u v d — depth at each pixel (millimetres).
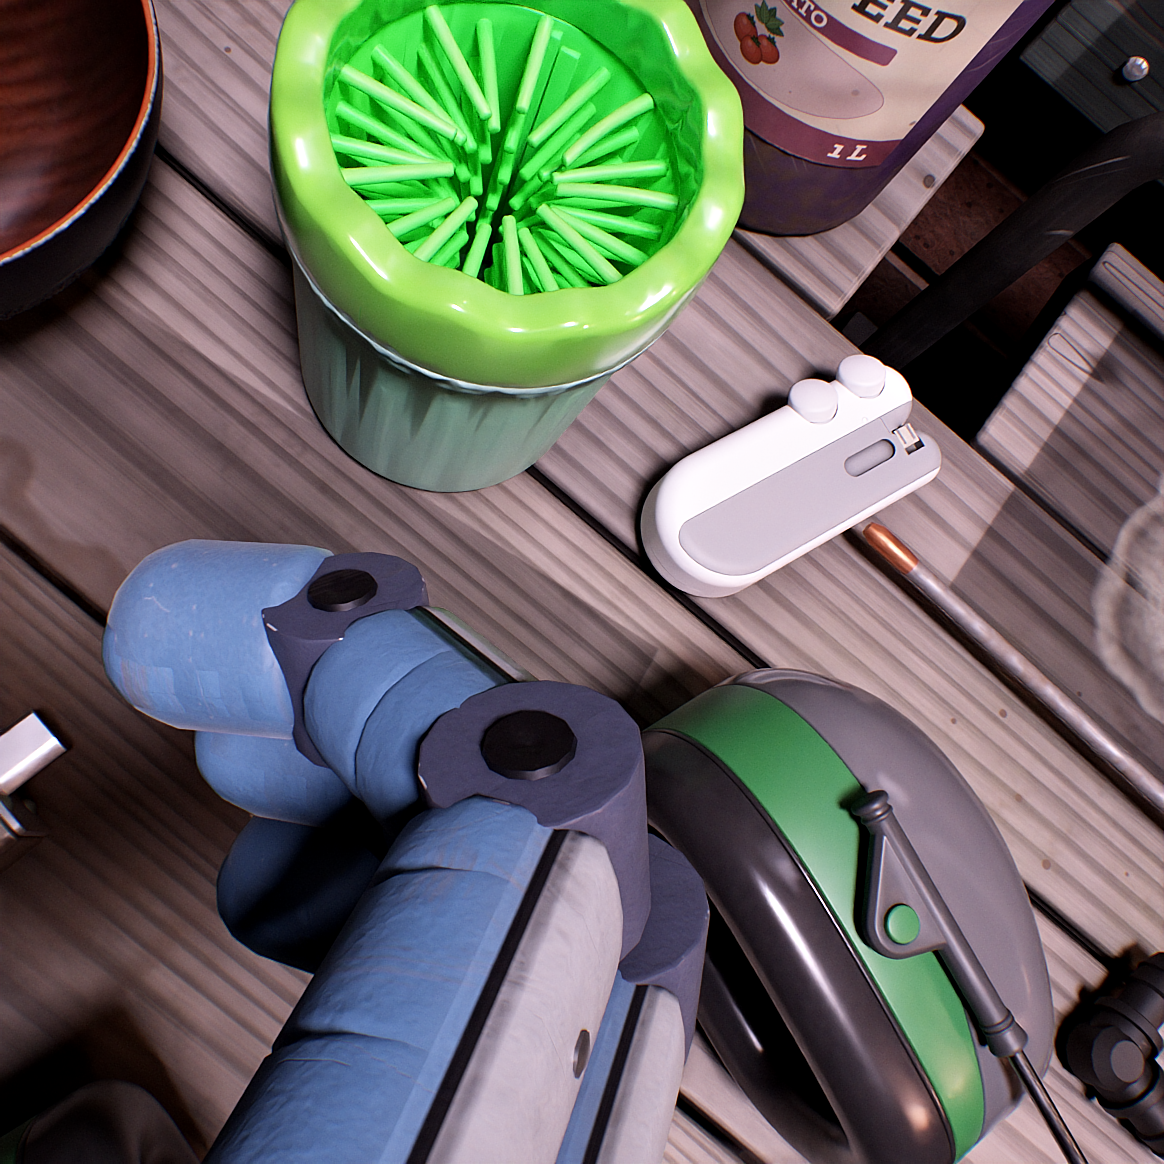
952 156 383
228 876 96
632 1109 62
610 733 62
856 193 336
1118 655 350
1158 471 372
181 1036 260
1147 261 417
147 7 239
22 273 225
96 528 283
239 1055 262
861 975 210
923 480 321
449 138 220
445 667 69
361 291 197
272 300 309
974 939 218
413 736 65
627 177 234
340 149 218
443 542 305
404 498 305
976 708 333
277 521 295
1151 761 344
